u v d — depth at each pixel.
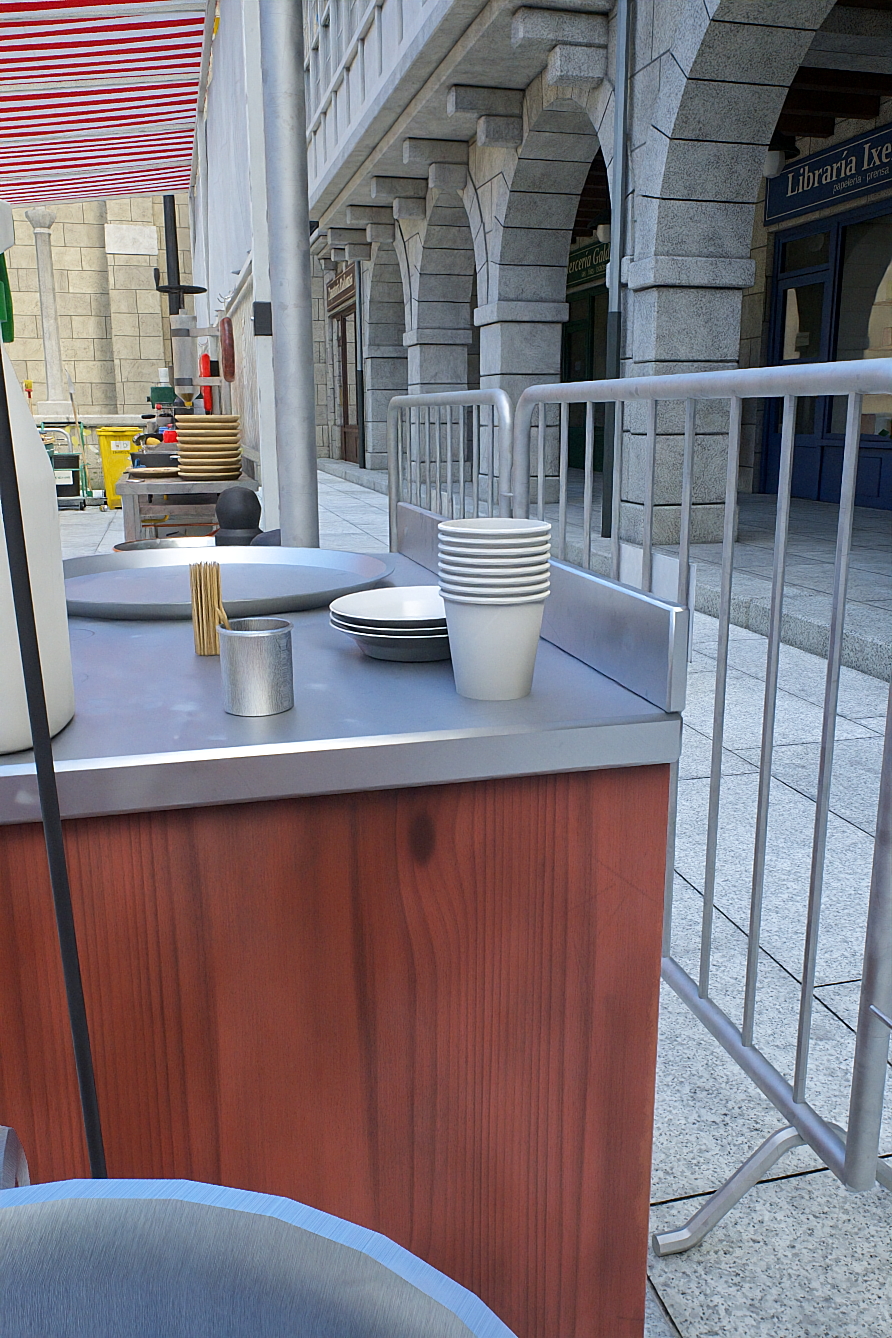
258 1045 0.580
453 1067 0.615
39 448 0.532
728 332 6.563
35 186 6.344
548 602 0.760
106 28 4.001
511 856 0.594
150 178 6.633
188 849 0.545
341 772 0.541
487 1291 0.657
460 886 0.590
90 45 4.138
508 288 9.319
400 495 3.259
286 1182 0.603
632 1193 0.670
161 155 6.105
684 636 0.575
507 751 0.563
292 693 0.595
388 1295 0.089
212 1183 0.591
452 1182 0.633
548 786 0.591
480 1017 0.612
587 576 0.687
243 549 1.173
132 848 0.537
